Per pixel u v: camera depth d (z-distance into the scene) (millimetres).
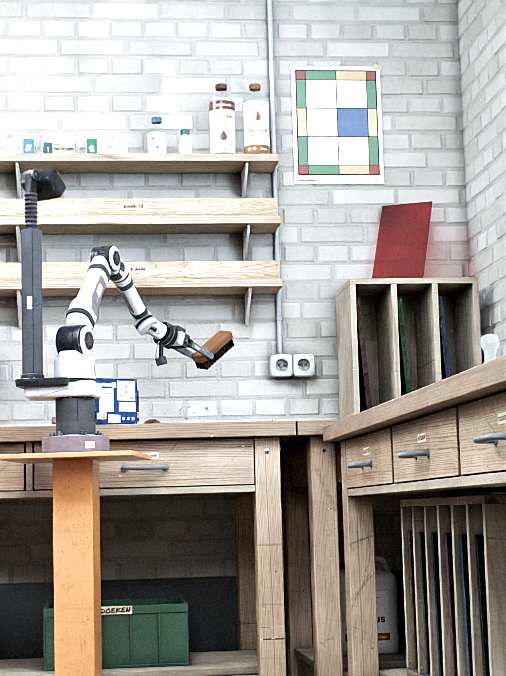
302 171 4743
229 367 4642
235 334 4656
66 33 4713
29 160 4477
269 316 4676
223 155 4547
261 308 4677
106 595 4512
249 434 3898
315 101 4777
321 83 4787
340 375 4604
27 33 4699
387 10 4845
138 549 4541
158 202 4524
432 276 4752
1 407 4545
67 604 3571
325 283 4713
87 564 3579
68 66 4701
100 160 4502
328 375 4676
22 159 4475
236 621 4546
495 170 4435
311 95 4778
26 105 4671
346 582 3797
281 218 4722
